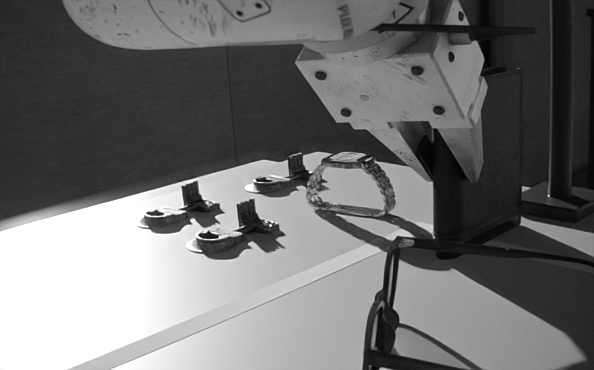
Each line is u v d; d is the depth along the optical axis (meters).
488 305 0.445
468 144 0.461
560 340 0.396
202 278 0.513
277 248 0.561
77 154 1.788
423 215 0.613
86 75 1.766
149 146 1.932
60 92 1.726
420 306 0.451
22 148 1.683
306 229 0.598
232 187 0.725
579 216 0.571
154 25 0.291
